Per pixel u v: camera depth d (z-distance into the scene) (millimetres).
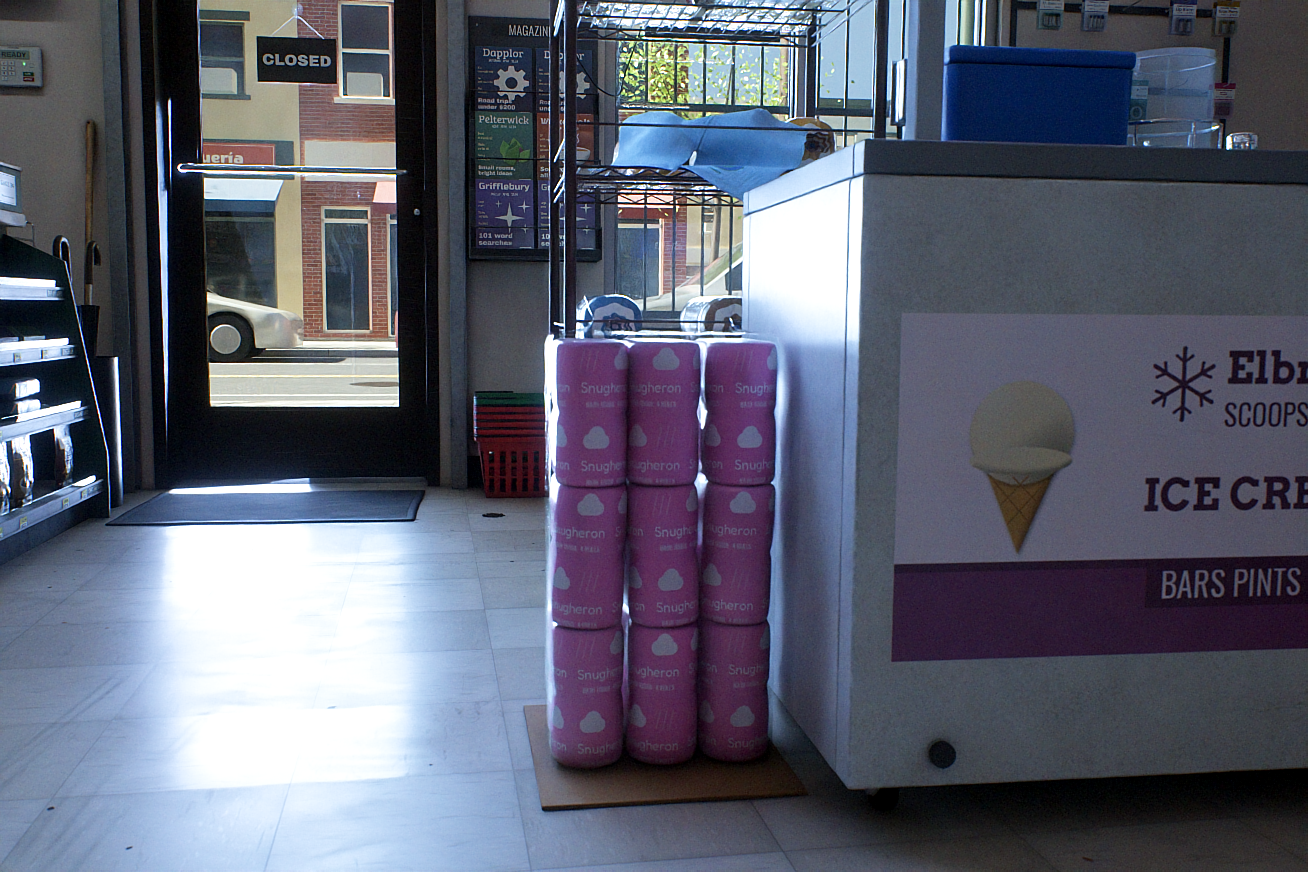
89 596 2664
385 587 2772
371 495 4086
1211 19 4570
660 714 1661
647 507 1634
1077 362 1427
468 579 2860
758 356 1627
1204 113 4605
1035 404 1425
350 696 1995
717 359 1638
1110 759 1486
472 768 1688
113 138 4009
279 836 1466
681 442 1628
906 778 1452
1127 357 1434
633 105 4539
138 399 4182
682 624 1659
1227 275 1441
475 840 1460
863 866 1399
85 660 2185
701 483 1750
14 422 3089
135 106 4089
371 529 3492
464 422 4262
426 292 4276
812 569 1594
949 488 1421
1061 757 1477
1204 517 1469
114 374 3806
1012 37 4469
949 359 1405
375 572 2928
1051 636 1458
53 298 3471
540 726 1840
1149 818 1539
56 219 4092
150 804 1557
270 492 4134
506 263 4309
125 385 4095
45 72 4040
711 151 2152
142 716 1890
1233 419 1461
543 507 3902
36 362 3573
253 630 2396
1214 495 1468
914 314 1394
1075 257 1413
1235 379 1456
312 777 1651
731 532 1650
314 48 4287
